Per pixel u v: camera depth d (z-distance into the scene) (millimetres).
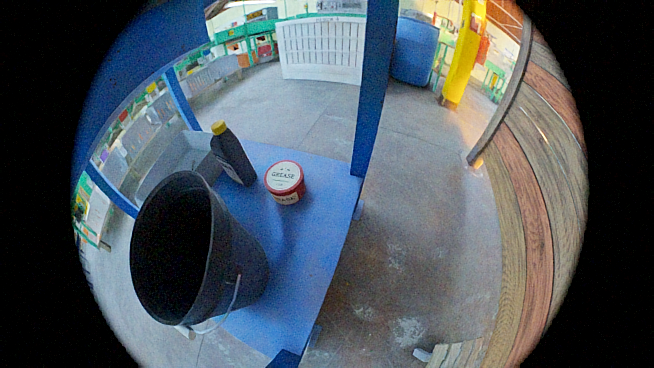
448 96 1231
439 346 260
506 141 470
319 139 958
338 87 1430
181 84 1075
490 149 625
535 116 213
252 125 1083
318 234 383
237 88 1649
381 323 429
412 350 339
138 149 742
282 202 413
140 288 82
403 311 447
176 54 150
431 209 686
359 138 362
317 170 493
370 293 501
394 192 744
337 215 410
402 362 311
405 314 438
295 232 385
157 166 423
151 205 171
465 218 644
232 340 357
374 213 686
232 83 1838
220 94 1620
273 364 148
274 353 212
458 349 223
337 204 428
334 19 939
